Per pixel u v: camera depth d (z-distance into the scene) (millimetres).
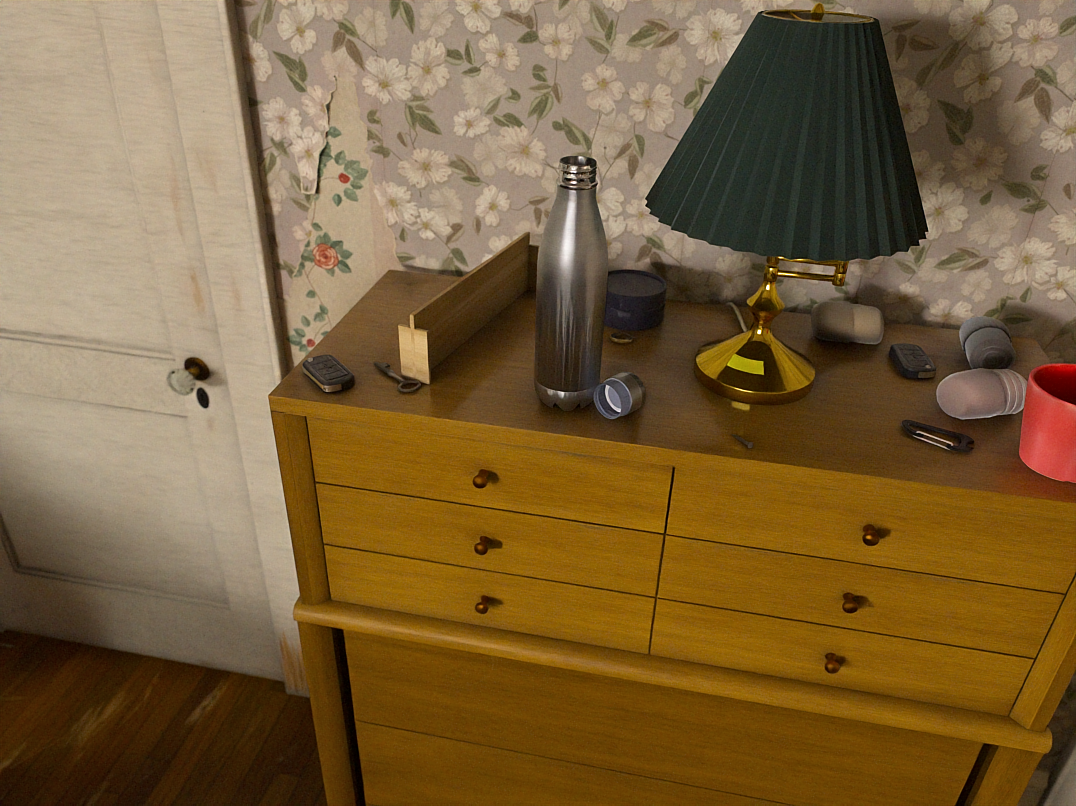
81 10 1273
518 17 1146
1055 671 969
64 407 1693
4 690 1954
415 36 1185
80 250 1494
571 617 1098
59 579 1959
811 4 1070
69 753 1818
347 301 1425
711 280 1280
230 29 1206
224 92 1262
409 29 1182
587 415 975
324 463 1048
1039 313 1208
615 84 1165
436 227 1325
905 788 1116
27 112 1378
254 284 1422
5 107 1381
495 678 1166
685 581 1029
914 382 1068
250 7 1210
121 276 1505
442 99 1222
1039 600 942
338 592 1161
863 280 1234
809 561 978
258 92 1271
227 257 1406
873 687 1056
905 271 1215
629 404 953
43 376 1648
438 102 1225
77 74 1327
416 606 1145
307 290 1429
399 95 1231
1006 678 1007
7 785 1749
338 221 1353
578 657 1103
